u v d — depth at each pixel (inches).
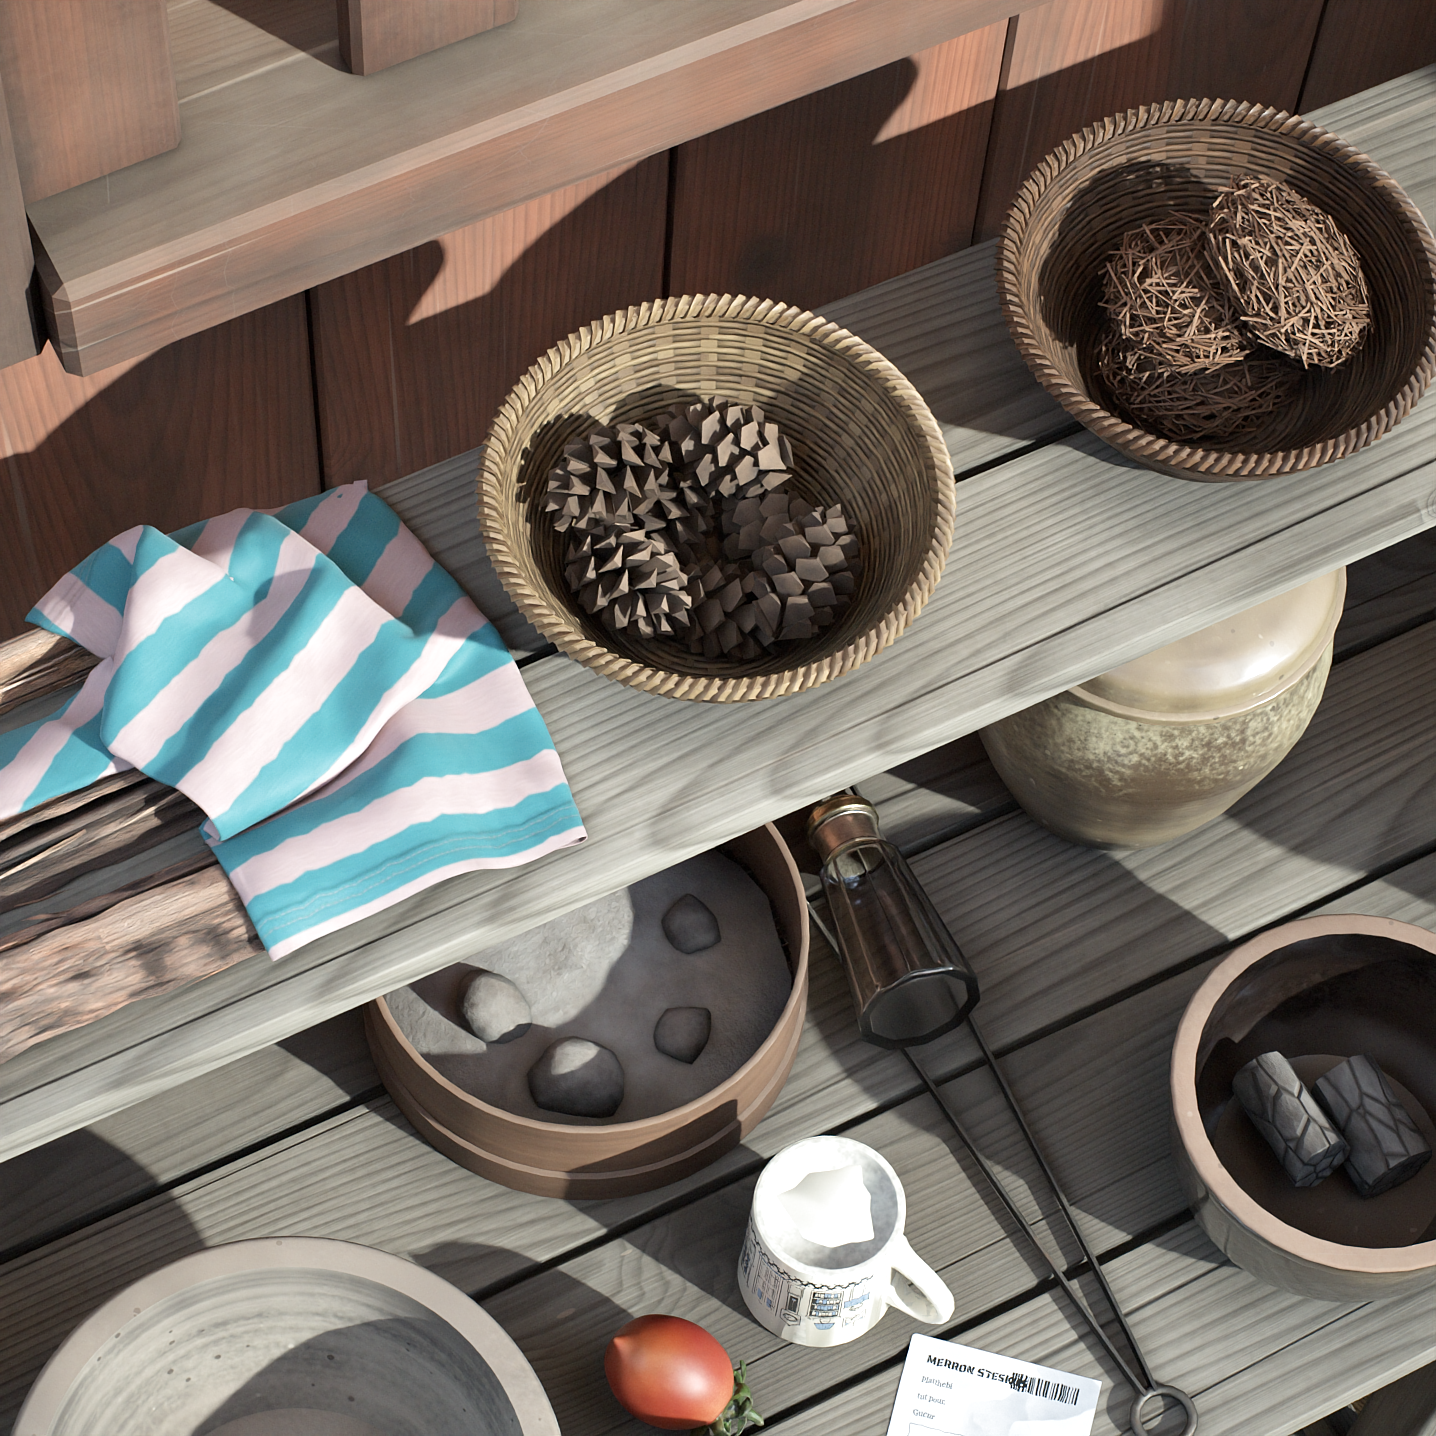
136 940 63.64
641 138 68.71
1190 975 81.62
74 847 65.06
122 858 65.65
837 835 81.22
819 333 67.47
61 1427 71.46
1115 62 79.45
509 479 66.46
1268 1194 78.80
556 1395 76.47
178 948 63.61
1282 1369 77.33
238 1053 64.78
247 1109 79.22
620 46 67.31
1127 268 69.11
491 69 66.94
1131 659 69.37
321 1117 79.62
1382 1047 80.08
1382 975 78.83
